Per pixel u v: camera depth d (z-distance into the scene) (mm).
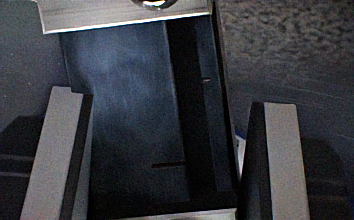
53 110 149
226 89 158
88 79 152
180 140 155
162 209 157
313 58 431
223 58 159
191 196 159
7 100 508
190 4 142
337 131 477
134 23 148
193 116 159
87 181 154
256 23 417
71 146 142
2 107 515
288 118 151
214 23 153
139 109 154
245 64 443
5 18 448
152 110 153
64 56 151
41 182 135
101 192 160
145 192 159
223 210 154
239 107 474
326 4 398
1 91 502
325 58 429
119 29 149
